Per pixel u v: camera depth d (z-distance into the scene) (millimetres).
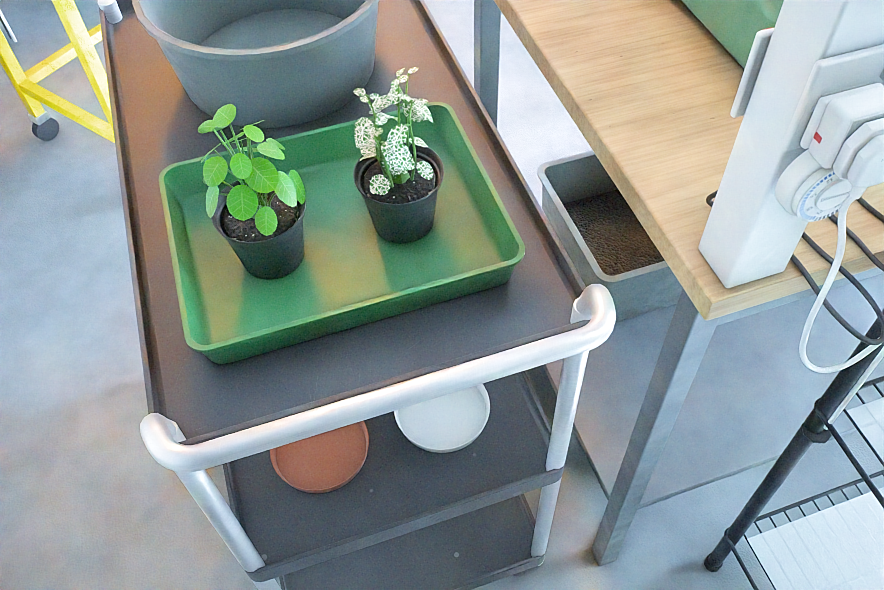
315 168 956
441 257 871
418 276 856
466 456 1111
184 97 1048
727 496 1592
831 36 566
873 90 592
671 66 1024
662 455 1378
